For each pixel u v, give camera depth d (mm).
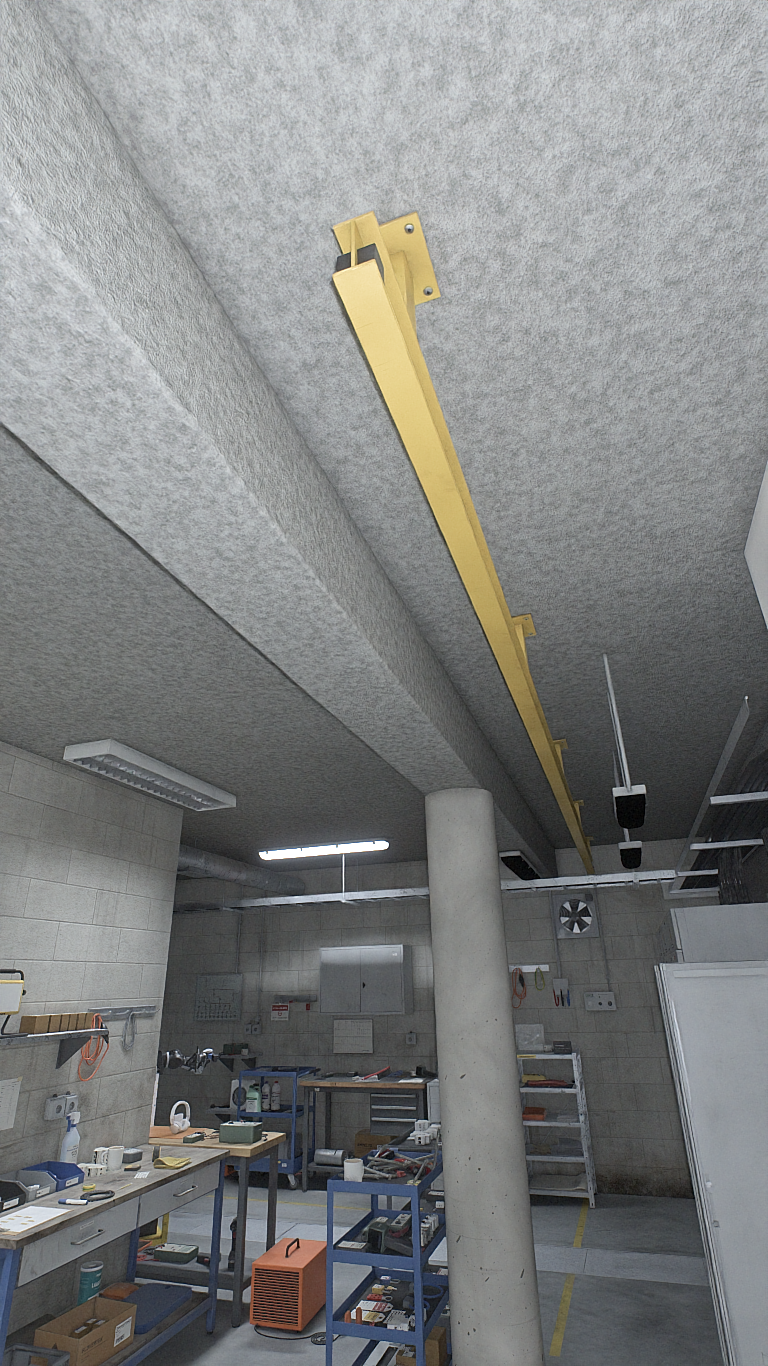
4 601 2175
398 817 5144
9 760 3414
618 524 1882
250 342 1321
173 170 1037
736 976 2437
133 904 4118
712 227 1135
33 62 822
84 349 937
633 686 2935
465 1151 2521
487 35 895
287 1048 6667
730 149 1026
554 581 2145
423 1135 3484
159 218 1064
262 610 1604
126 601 2194
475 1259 2374
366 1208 5172
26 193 773
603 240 1152
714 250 1172
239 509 1262
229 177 1048
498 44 904
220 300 1238
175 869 4570
